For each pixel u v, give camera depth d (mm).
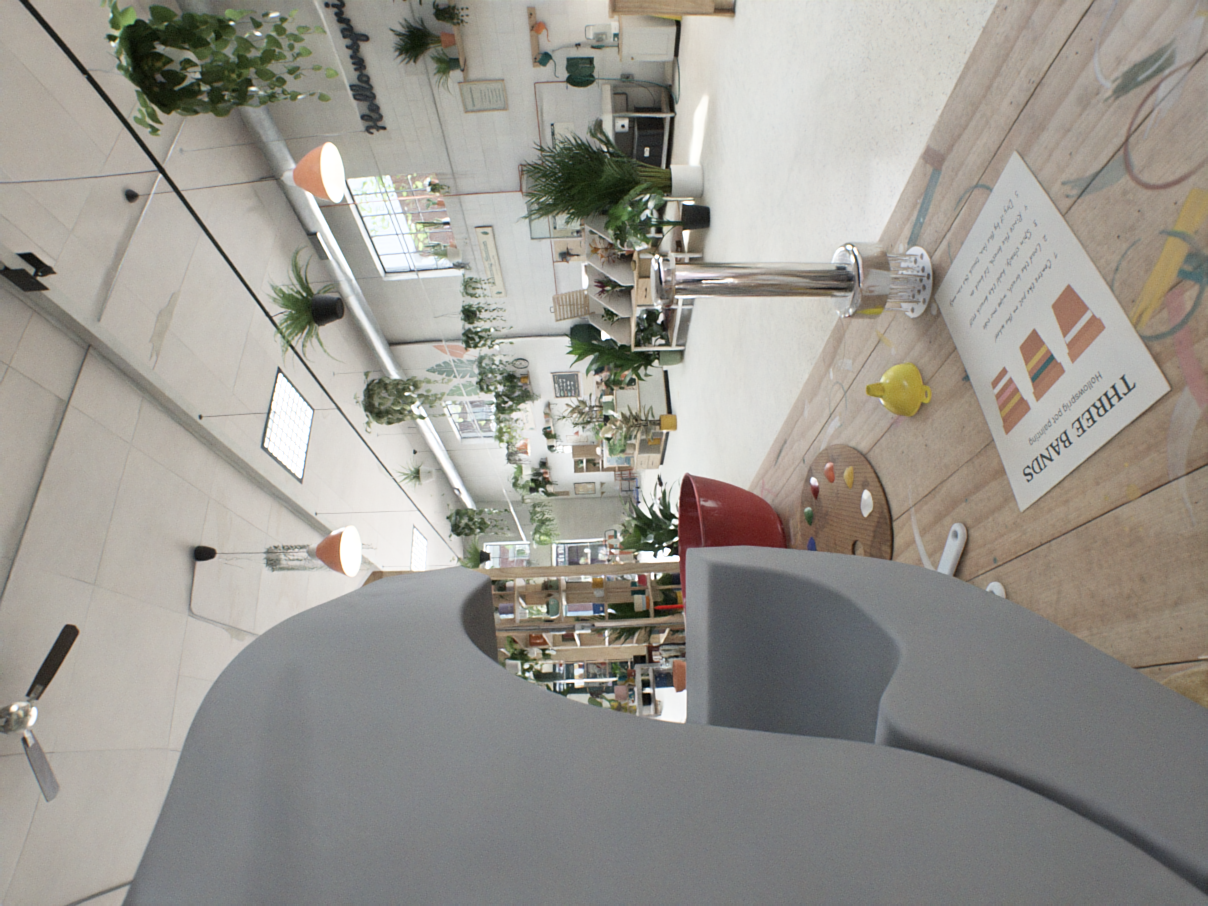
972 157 434
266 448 7572
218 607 6321
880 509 640
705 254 5637
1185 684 250
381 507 11965
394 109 7153
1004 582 431
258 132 6523
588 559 19126
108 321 4785
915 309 546
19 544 3866
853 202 2356
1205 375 261
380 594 83
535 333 11807
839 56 2318
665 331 7775
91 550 4540
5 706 3411
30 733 3499
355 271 9843
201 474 6153
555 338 11993
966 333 467
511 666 5777
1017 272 396
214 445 6385
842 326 729
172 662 5454
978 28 1437
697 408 6551
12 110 3900
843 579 71
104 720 4526
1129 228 298
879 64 1995
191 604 5805
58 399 4258
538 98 7195
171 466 5645
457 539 18489
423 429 13712
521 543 19461
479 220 9051
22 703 3448
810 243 2893
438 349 12084
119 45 2451
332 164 5219
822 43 2474
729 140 4370
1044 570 385
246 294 7093
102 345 4587
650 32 6073
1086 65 315
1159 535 291
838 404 759
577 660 9267
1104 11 301
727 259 4736
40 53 4118
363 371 11191
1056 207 351
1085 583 346
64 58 4306
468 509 9102
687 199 6046
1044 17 342
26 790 3819
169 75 2501
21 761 3797
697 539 1188
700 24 5062
